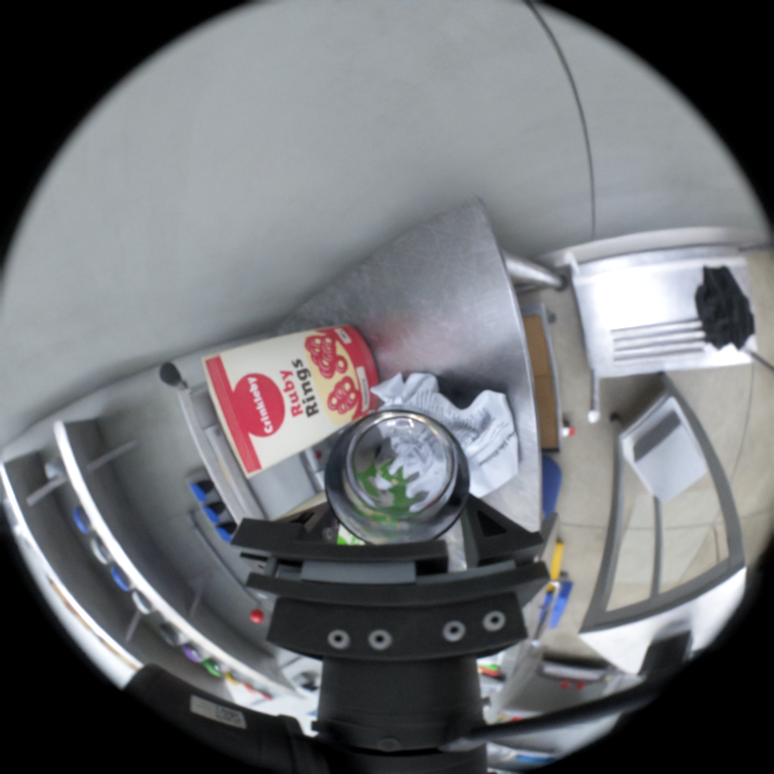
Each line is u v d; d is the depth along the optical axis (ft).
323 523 0.356
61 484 0.674
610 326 2.072
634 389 2.281
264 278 1.166
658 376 1.983
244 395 0.686
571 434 2.850
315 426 0.855
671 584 1.555
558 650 3.965
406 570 0.226
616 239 1.623
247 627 1.811
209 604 1.607
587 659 3.017
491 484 0.778
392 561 0.235
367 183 0.647
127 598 0.841
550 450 2.999
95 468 0.884
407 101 0.310
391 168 0.589
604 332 2.145
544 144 0.460
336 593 0.196
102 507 0.804
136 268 0.477
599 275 1.970
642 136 0.214
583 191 0.767
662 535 1.231
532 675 4.050
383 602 0.185
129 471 1.402
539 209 1.034
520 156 0.551
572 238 1.654
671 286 1.367
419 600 0.184
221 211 0.503
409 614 0.179
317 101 0.260
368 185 0.660
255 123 0.259
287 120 0.289
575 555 3.368
